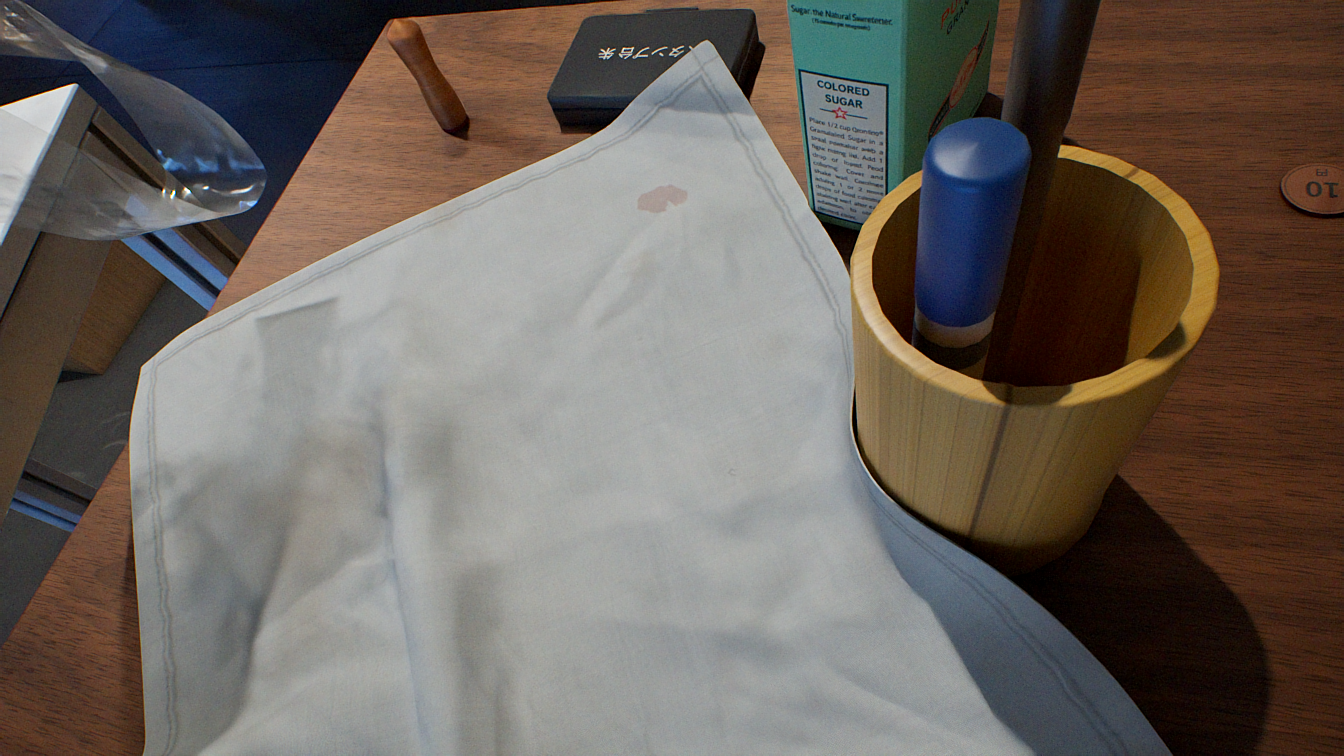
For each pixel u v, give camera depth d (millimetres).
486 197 354
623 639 237
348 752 233
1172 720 195
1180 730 193
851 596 227
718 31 350
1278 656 196
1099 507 224
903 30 213
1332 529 208
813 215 293
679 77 330
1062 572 218
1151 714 196
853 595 227
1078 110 300
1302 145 269
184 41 2518
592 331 300
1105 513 223
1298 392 228
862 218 285
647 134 344
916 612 219
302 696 245
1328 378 228
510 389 295
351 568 272
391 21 455
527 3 2147
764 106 343
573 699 231
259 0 2538
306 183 395
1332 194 255
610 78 352
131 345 1813
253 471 305
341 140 406
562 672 236
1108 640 207
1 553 1581
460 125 384
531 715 230
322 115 2109
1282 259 249
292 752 231
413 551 244
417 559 243
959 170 121
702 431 266
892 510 205
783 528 242
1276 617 201
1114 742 189
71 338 416
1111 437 153
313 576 274
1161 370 136
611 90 347
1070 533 205
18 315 389
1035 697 198
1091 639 208
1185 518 218
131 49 2580
